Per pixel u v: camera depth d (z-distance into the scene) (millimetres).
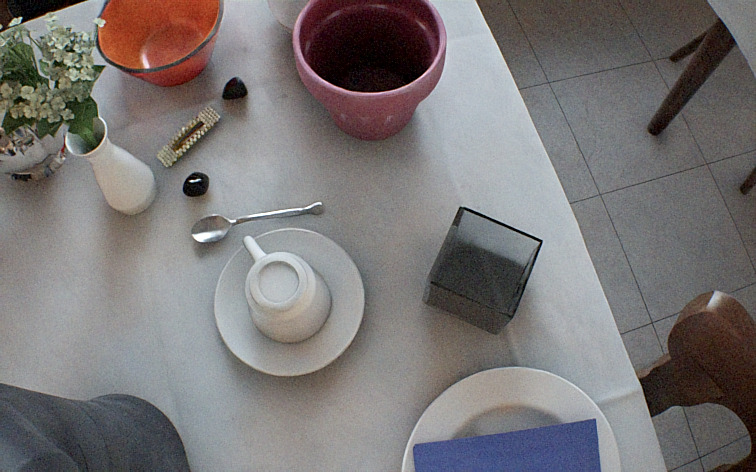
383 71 669
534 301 596
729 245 1406
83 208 632
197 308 596
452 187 636
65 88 419
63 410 385
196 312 594
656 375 657
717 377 571
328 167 644
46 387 568
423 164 645
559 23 1621
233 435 556
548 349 581
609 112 1526
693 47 1486
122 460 437
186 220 626
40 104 411
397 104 543
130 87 681
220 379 573
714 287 1371
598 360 576
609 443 531
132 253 615
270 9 659
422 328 589
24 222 627
